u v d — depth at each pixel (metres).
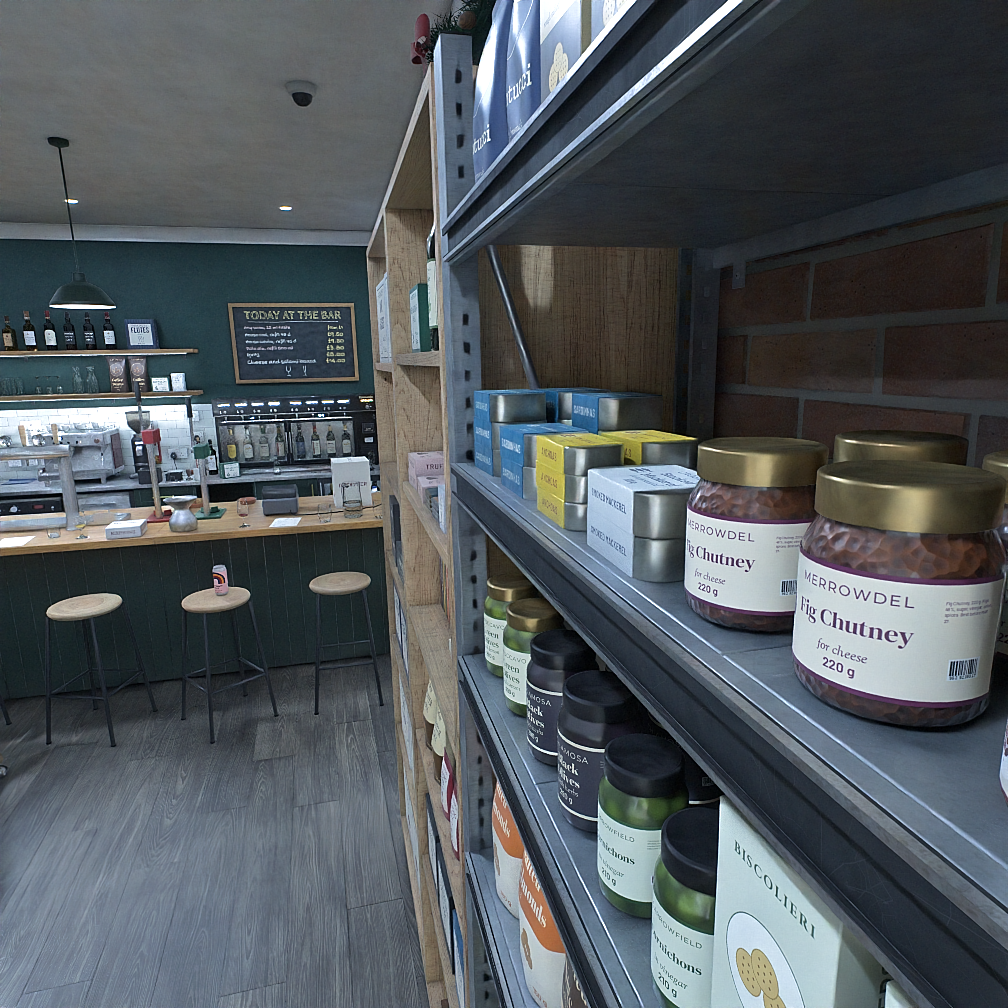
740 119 0.400
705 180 0.539
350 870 2.566
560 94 0.394
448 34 0.769
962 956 0.176
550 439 0.553
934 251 0.610
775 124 0.411
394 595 2.473
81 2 2.162
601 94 0.354
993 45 0.311
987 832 0.188
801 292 0.781
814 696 0.263
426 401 1.647
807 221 0.719
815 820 0.229
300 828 2.802
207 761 3.288
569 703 0.565
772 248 0.778
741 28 0.238
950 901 0.171
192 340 5.956
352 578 3.795
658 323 0.977
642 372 0.986
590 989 0.476
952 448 0.322
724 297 0.932
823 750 0.228
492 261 0.850
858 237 0.693
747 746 0.265
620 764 0.479
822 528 0.252
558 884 0.520
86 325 5.563
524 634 0.740
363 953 2.208
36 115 3.123
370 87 2.867
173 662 4.089
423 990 2.075
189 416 4.018
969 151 0.478
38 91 2.852
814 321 0.770
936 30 0.295
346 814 2.882
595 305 0.950
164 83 2.790
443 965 1.551
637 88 0.300
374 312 2.300
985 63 0.331
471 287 0.830
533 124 0.445
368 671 4.197
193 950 2.235
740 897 0.316
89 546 3.618
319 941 2.257
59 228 5.501
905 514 0.225
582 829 0.574
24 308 5.612
